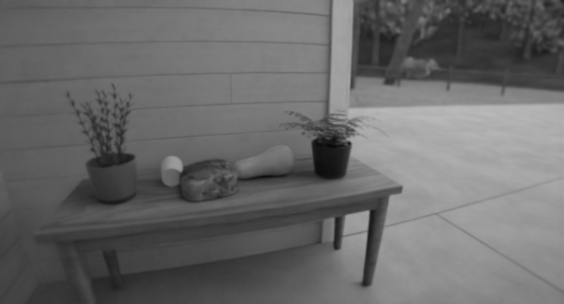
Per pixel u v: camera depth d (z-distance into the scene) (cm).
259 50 101.4
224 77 99.9
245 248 121.1
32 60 78.0
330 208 86.7
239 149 108.7
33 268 93.2
